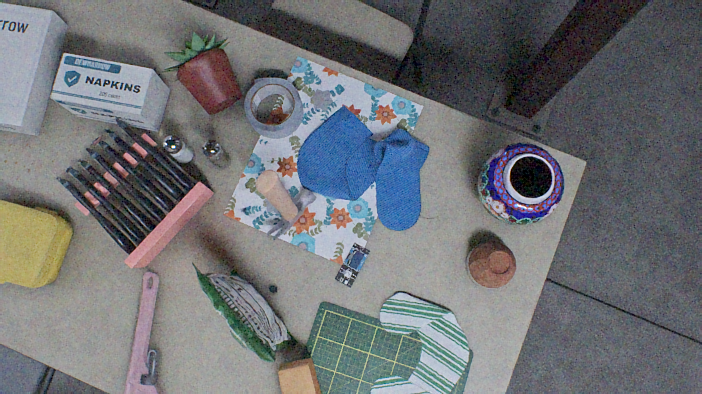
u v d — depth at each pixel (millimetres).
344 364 990
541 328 1730
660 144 1842
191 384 985
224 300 762
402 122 1074
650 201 1806
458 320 1007
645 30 1917
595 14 1217
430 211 1044
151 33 1109
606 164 1829
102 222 974
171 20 1115
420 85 1878
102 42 1105
